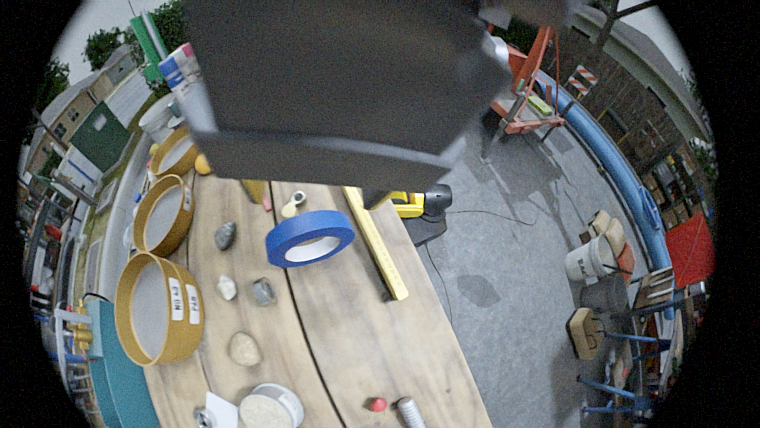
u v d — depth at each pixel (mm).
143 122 618
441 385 217
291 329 256
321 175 68
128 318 161
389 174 72
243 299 270
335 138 55
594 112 2614
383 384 221
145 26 354
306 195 369
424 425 174
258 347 231
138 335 157
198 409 143
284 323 260
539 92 1544
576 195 1441
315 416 188
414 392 214
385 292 291
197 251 301
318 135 53
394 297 278
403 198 921
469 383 215
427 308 279
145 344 154
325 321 266
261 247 316
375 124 52
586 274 860
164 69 329
